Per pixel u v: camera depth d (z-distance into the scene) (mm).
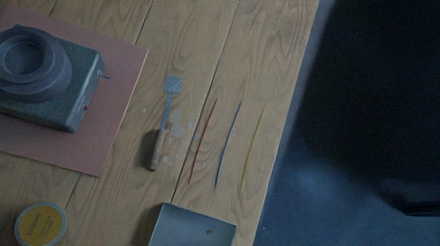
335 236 1527
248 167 627
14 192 574
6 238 558
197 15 683
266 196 1530
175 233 586
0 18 629
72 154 591
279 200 1533
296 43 695
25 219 545
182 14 680
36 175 583
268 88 667
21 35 513
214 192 610
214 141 631
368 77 1721
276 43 690
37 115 541
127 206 588
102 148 599
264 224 1502
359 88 1702
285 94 668
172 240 583
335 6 1789
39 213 549
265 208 1517
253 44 684
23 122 594
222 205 607
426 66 1770
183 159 617
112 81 628
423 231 1579
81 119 589
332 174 1588
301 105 1647
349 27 1771
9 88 505
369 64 1737
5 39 509
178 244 583
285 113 659
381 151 1641
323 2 1786
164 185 603
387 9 1819
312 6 718
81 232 571
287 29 700
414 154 1657
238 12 696
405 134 1675
